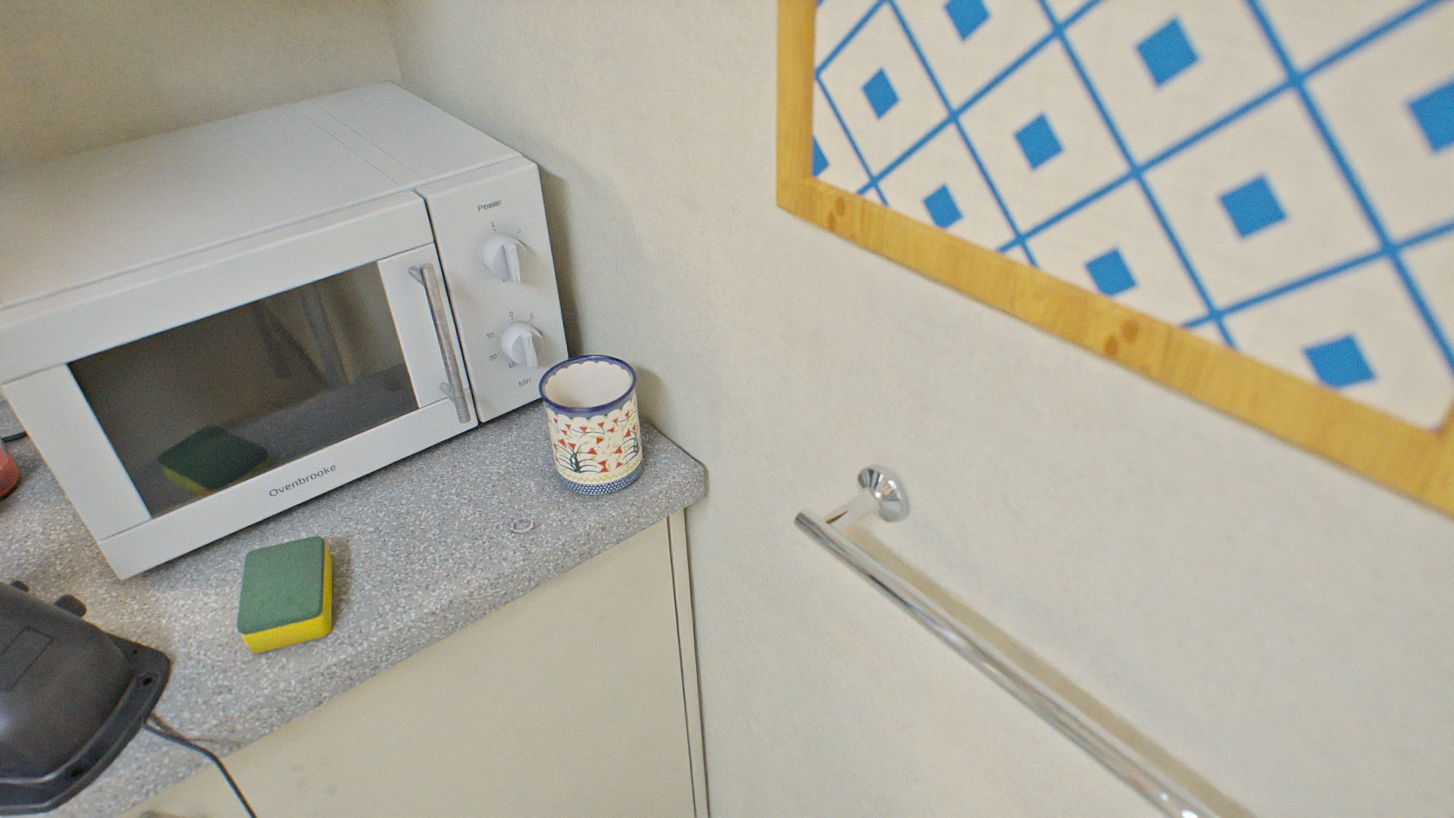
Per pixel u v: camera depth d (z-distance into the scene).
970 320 0.564
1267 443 0.444
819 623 0.873
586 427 0.831
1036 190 0.470
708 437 0.900
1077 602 0.589
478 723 0.948
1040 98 0.447
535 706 0.993
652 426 0.992
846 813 0.998
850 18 0.522
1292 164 0.370
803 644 0.917
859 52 0.527
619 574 0.975
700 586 1.065
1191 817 0.481
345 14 1.098
